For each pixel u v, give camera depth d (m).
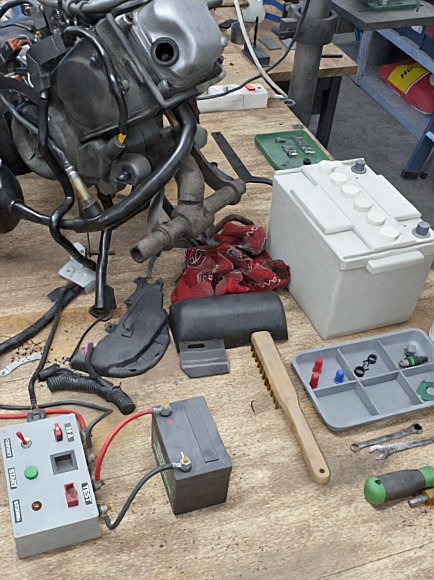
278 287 1.163
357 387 0.987
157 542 0.801
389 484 0.845
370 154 3.244
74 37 0.888
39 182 1.360
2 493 0.836
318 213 1.019
